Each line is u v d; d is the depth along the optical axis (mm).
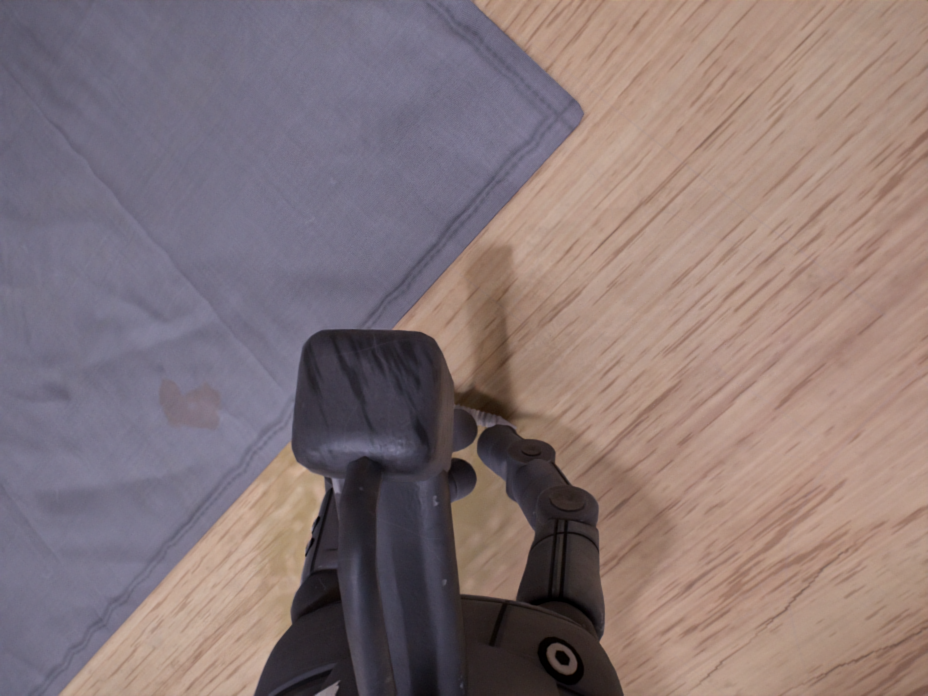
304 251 206
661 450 178
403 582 70
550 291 183
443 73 185
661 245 172
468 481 168
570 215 179
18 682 270
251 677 232
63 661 259
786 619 172
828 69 156
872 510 163
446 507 69
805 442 166
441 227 190
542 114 177
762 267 165
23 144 238
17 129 238
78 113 228
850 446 163
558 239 181
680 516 178
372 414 57
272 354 213
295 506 217
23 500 258
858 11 153
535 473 150
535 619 98
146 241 225
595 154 175
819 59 156
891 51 152
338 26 194
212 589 233
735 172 165
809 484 167
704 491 175
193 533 231
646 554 182
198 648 238
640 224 173
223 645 234
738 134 164
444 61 185
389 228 196
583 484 186
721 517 175
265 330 213
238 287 215
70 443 246
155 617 243
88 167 230
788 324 165
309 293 207
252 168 209
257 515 223
